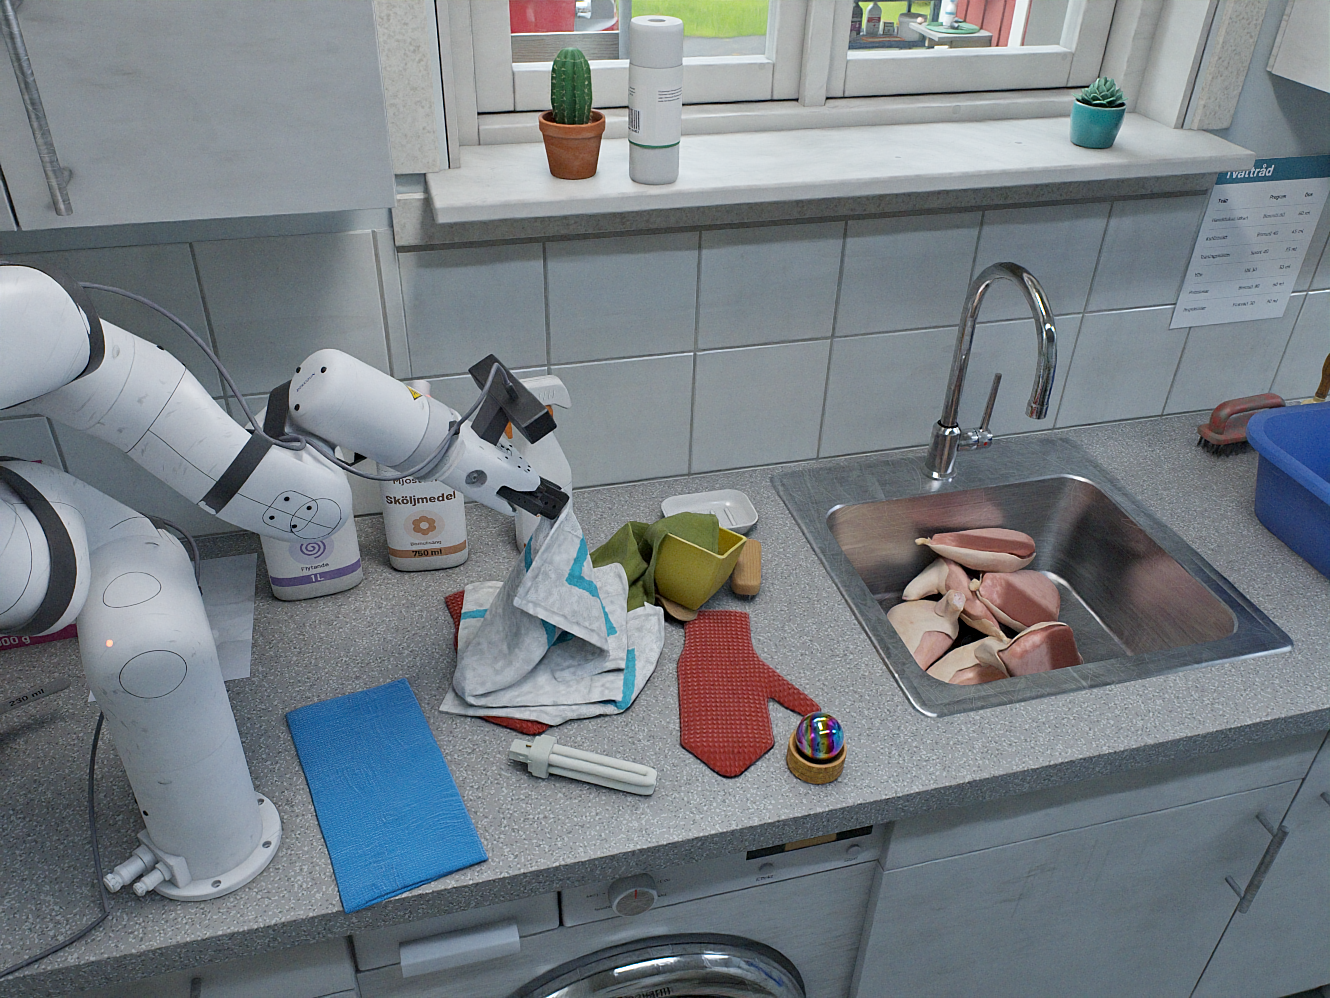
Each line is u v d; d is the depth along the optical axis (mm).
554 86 1214
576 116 1222
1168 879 1451
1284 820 1446
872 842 1248
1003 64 1535
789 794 1117
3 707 1117
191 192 899
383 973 1153
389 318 1352
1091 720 1215
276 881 1015
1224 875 1486
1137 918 1489
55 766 1120
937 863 1283
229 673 1238
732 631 1308
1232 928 1583
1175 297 1663
